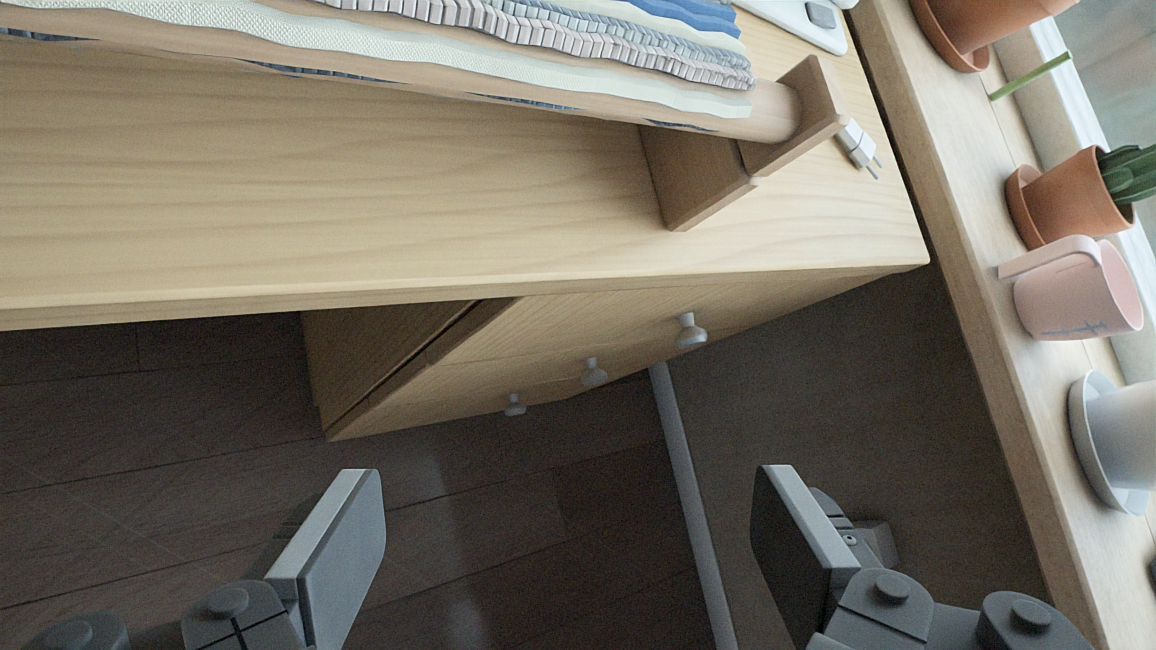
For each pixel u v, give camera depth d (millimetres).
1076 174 595
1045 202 621
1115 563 546
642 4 221
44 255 197
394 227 269
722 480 1144
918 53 624
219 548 794
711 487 1170
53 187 203
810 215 458
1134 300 553
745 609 1122
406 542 926
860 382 892
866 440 892
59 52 215
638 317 482
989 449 752
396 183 275
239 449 839
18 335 741
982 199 607
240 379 863
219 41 148
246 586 89
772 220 428
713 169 326
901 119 597
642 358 762
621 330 522
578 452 1138
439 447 996
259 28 146
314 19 154
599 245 332
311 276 243
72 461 736
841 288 589
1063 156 740
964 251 560
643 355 734
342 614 108
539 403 1050
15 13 125
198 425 820
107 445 760
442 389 611
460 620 937
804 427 981
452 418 939
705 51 234
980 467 762
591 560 1090
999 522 749
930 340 801
